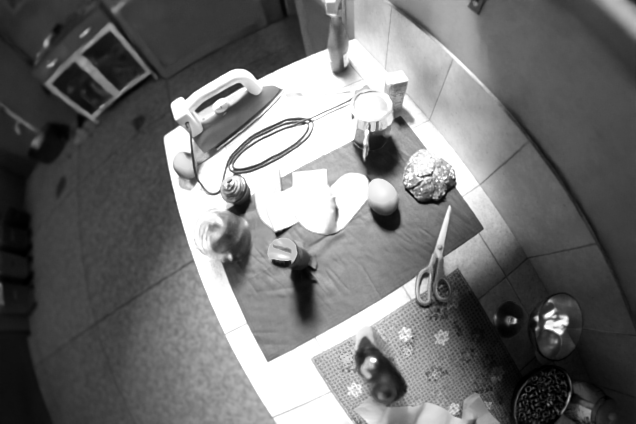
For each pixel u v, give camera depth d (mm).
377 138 500
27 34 671
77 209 1338
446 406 395
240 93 538
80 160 1479
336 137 570
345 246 495
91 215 1325
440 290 467
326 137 570
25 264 1087
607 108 208
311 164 549
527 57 276
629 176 215
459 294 464
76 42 926
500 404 390
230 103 530
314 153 558
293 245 369
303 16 1040
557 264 401
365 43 642
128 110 1617
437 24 388
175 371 1052
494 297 463
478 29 320
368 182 534
